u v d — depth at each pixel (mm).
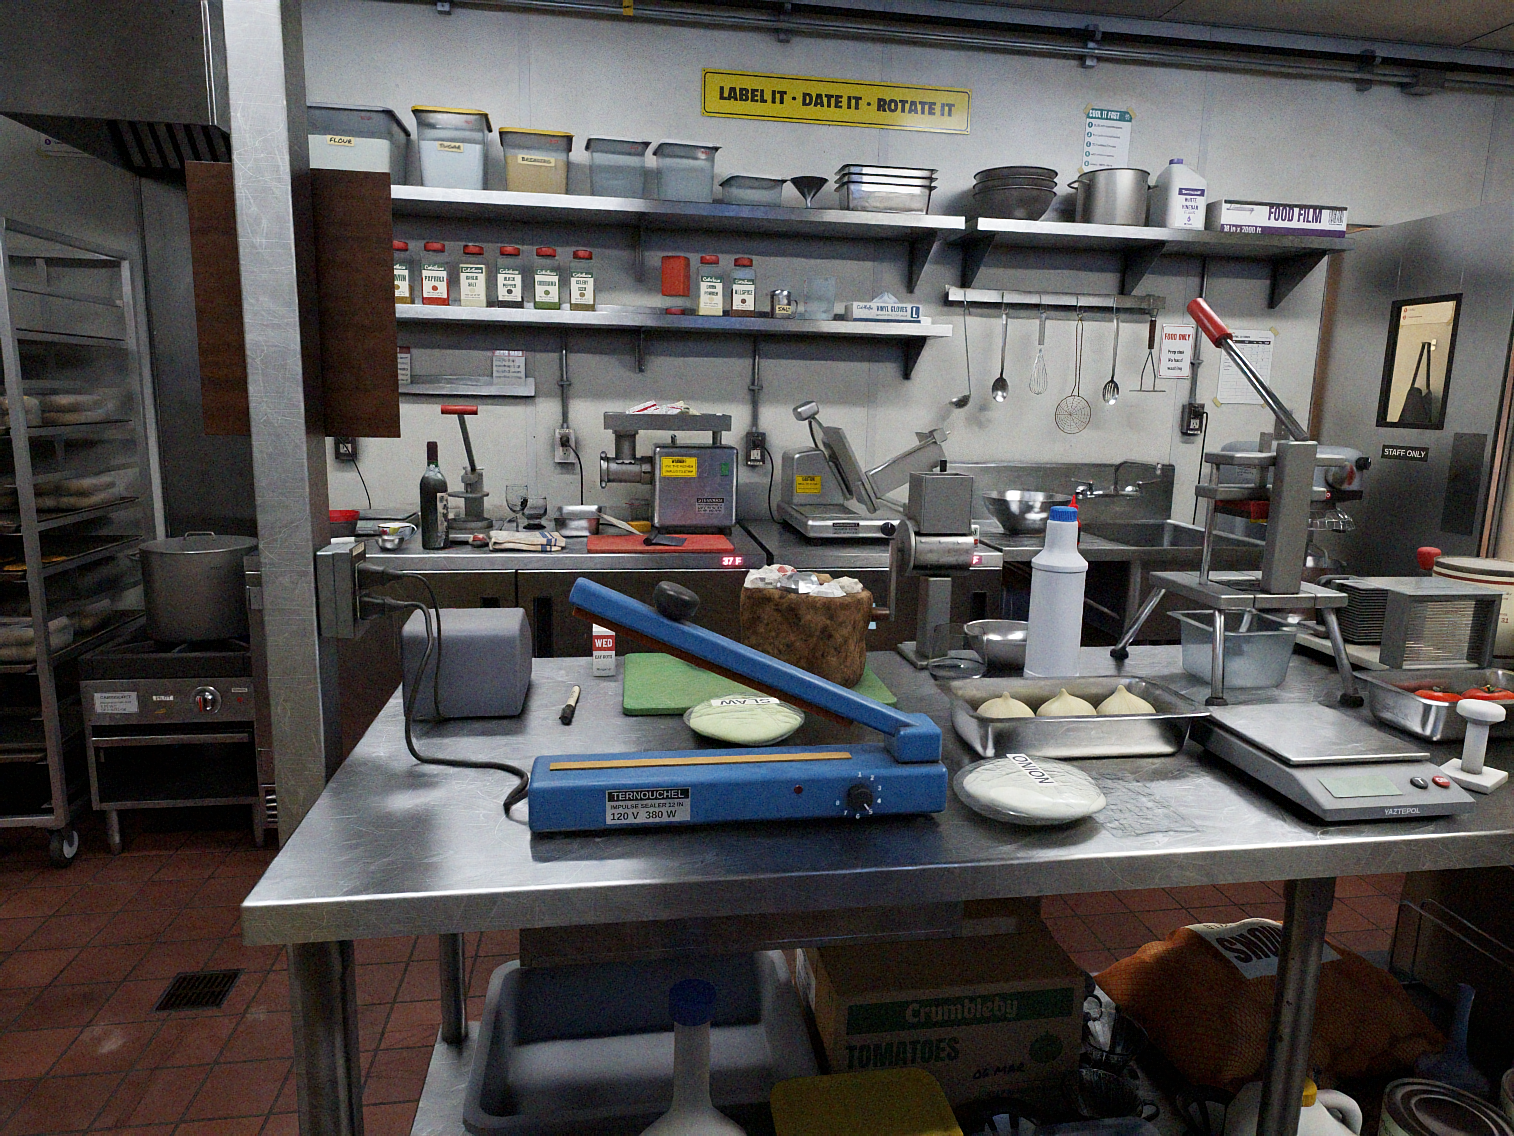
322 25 2959
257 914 824
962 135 3326
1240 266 3573
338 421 1175
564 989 1633
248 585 2490
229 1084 1832
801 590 1397
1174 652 1730
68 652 2635
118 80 2298
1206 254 3492
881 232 3190
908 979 1428
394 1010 2061
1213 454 1457
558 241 3178
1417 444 3263
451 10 3008
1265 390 1470
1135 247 3373
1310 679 1577
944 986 1414
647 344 3282
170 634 2715
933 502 1545
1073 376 3545
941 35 3191
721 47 3153
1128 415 3606
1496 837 1021
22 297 2960
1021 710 1215
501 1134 1267
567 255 3190
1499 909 1690
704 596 2688
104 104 2302
